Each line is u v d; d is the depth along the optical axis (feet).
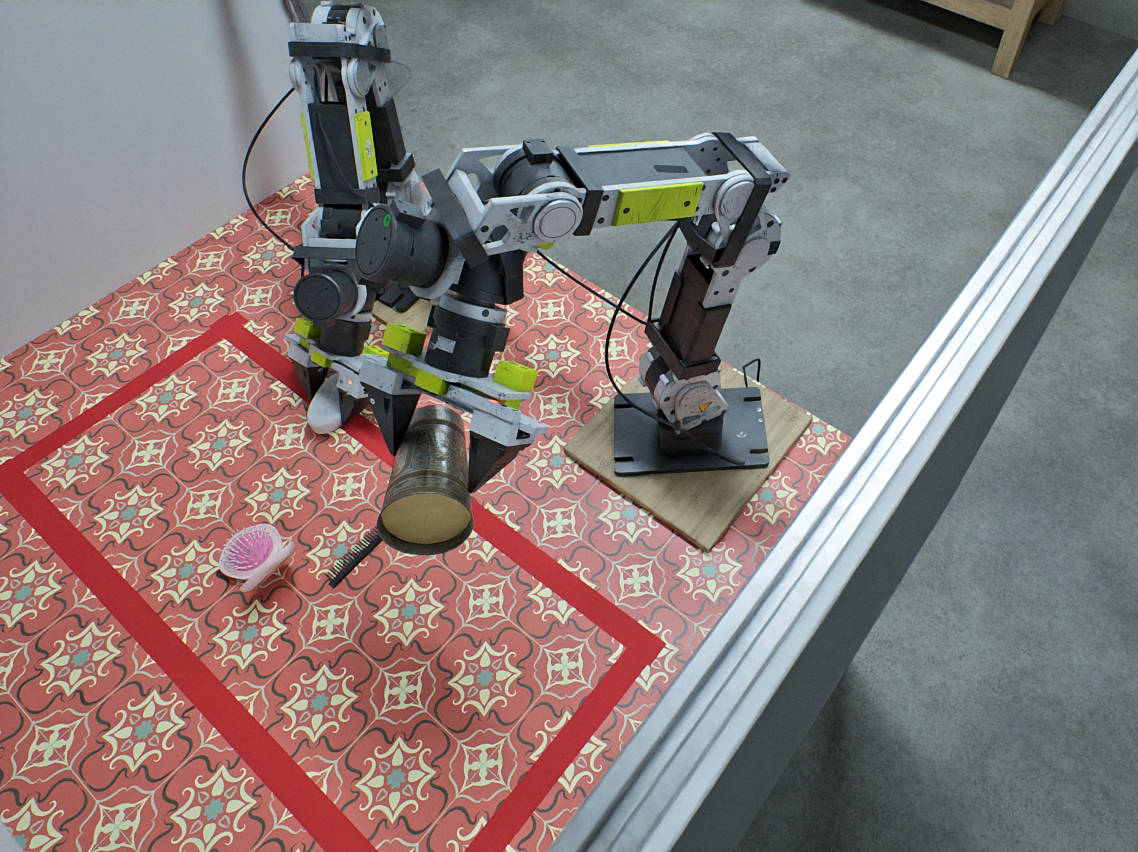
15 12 3.301
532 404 3.796
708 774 0.716
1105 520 6.182
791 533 0.860
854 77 9.718
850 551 0.848
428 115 9.106
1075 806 4.986
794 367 7.025
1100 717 5.307
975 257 7.890
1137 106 1.343
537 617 3.181
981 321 1.046
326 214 3.388
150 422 3.696
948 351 1.034
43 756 2.854
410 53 9.855
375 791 2.798
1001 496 6.293
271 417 3.725
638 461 3.525
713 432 3.420
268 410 3.748
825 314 7.402
